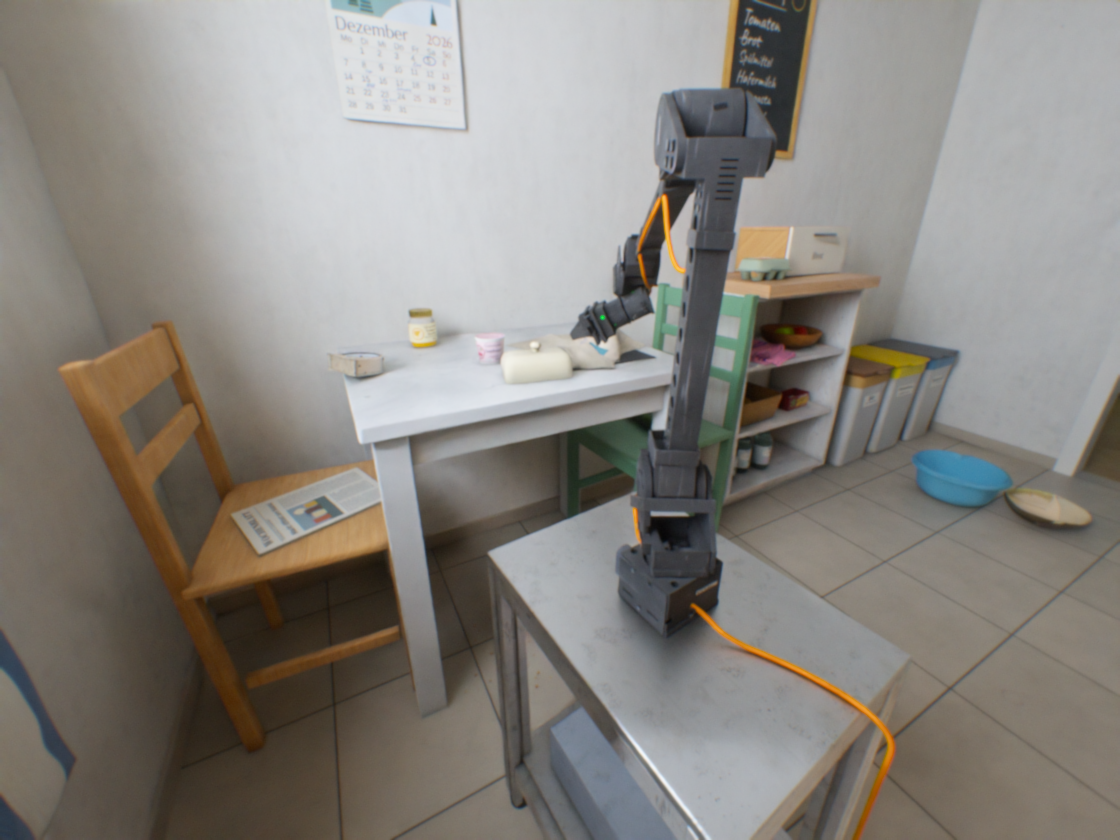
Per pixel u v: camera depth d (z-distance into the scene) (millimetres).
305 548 907
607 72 1359
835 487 1956
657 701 465
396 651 1208
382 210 1200
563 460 1688
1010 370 2161
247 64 990
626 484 1948
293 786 916
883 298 2427
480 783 919
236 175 1041
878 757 960
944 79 2084
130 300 1026
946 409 2418
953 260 2279
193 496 1210
